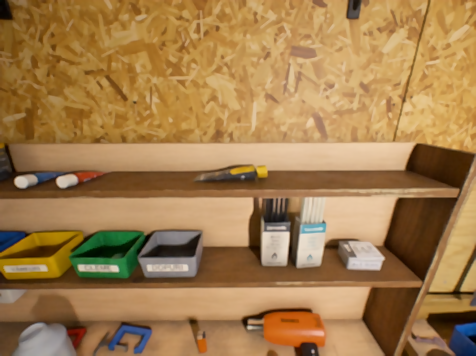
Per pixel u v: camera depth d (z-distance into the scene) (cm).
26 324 61.5
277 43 40.3
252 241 52.4
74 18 38.7
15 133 46.1
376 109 44.7
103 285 41.6
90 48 40.4
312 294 59.0
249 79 42.5
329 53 40.9
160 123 45.5
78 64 41.4
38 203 48.2
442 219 38.1
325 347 55.3
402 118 45.3
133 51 40.6
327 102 44.2
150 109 44.5
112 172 44.3
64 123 45.4
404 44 40.5
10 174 41.3
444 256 56.4
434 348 55.0
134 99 43.8
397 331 49.2
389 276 43.1
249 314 61.7
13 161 44.6
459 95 43.7
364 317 62.5
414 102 44.2
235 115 45.0
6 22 38.9
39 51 40.6
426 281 41.7
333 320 62.4
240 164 45.1
